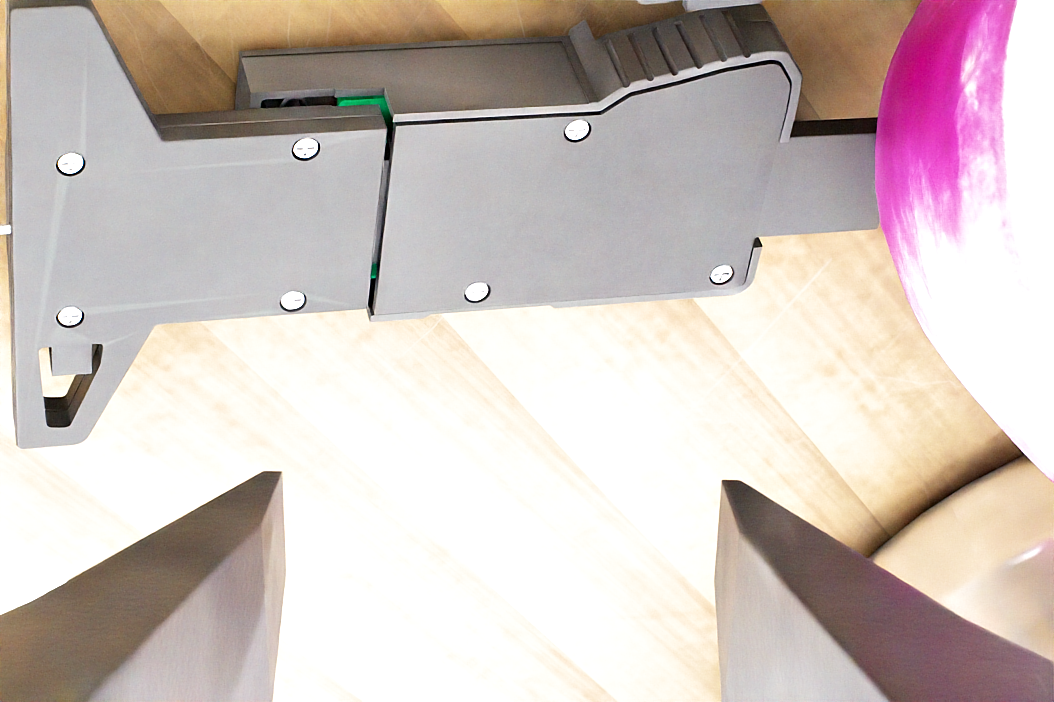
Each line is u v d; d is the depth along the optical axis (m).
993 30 0.233
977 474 0.341
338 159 0.251
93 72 0.235
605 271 0.271
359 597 0.325
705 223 0.270
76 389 0.267
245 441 0.299
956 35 0.238
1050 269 0.233
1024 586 0.320
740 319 0.306
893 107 0.249
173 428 0.294
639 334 0.303
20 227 0.246
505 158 0.256
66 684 0.139
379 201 0.258
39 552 0.303
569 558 0.331
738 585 0.178
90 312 0.256
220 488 0.304
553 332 0.299
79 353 0.260
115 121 0.240
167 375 0.288
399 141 0.251
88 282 0.253
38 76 0.234
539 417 0.309
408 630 0.333
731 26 0.260
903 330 0.315
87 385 0.264
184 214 0.250
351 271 0.262
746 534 0.176
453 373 0.300
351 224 0.257
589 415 0.311
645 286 0.275
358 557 0.319
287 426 0.299
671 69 0.255
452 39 0.263
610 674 0.352
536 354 0.301
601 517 0.326
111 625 0.150
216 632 0.166
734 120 0.261
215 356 0.287
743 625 0.177
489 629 0.337
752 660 0.174
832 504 0.337
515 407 0.307
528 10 0.263
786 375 0.316
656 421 0.315
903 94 0.246
